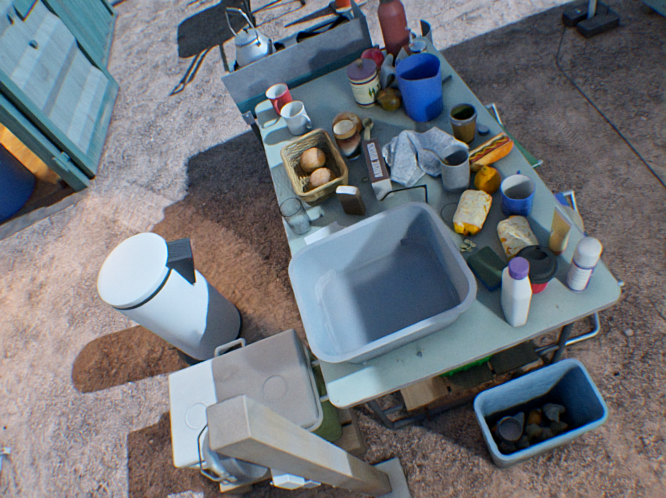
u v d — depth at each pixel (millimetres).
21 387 2213
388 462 1506
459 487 1423
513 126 2172
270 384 1304
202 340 1811
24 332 2426
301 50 1652
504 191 1105
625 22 2345
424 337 1012
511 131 2159
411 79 1372
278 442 656
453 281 1008
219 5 3960
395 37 1454
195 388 1369
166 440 1820
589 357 1513
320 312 1072
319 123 1519
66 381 2144
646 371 1428
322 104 1570
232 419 592
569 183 1908
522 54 2434
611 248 1696
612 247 1697
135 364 2075
